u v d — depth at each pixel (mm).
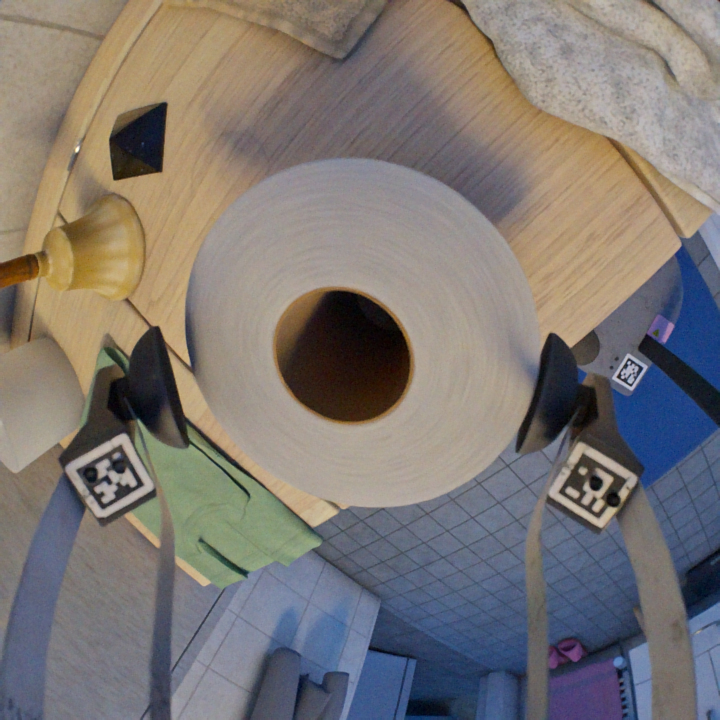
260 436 123
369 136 161
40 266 164
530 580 59
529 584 59
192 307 110
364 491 121
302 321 125
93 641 257
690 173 99
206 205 197
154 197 203
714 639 566
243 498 267
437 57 136
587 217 149
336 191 86
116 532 371
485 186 158
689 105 91
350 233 89
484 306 88
